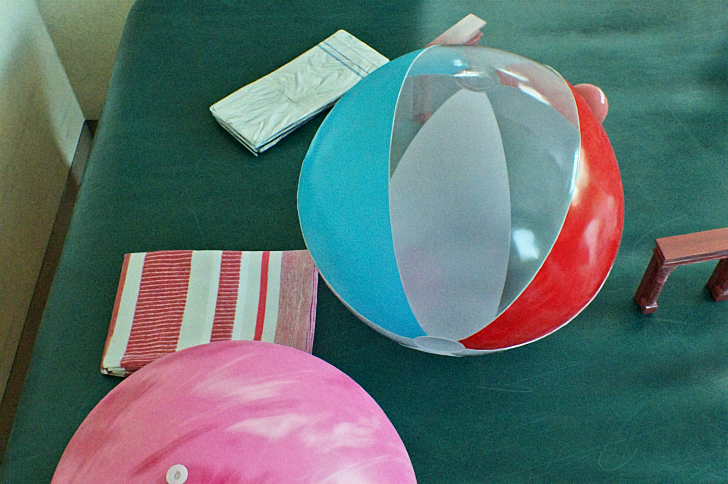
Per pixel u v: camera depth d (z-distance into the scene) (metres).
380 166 0.721
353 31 1.245
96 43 1.552
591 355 0.917
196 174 1.084
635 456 0.848
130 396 0.604
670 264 0.869
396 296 0.748
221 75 1.195
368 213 0.729
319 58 1.180
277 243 1.016
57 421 0.882
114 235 1.027
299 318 0.932
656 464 0.843
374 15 1.265
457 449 0.857
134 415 0.582
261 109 1.122
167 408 0.577
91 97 1.664
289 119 1.110
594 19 1.253
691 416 0.871
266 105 1.127
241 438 0.556
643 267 0.983
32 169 1.464
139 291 0.961
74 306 0.967
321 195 0.776
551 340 0.929
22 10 1.426
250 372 0.605
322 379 0.628
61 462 0.614
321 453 0.569
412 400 0.890
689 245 0.861
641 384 0.897
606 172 0.758
